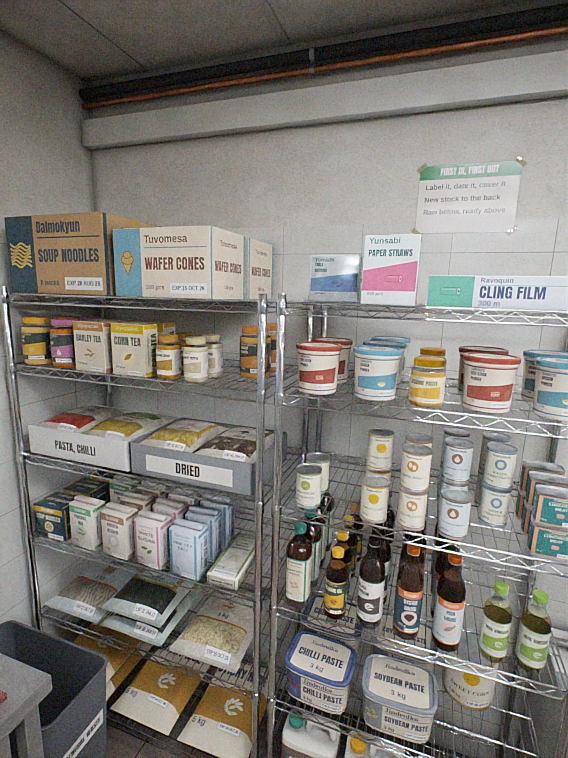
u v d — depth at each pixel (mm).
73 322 1385
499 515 1134
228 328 1745
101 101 1710
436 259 1427
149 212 1773
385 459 1214
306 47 1445
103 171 1814
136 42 1472
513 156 1299
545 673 1401
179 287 1218
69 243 1326
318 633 1516
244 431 1474
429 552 1624
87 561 2028
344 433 1655
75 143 1738
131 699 1689
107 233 1290
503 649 1102
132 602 1588
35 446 1560
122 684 2002
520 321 1375
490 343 1417
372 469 1229
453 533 1077
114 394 2020
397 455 1598
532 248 1326
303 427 1664
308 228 1556
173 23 1362
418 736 1234
